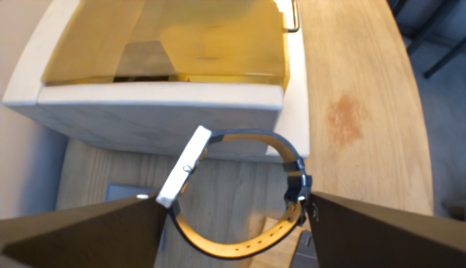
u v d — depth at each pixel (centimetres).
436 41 140.4
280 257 29.5
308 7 44.8
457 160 111.9
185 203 34.2
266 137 11.5
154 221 9.7
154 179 35.7
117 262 6.1
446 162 112.8
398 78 37.8
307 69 39.7
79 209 5.9
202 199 34.2
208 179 35.1
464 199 103.0
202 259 31.3
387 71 38.5
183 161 9.3
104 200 34.0
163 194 9.0
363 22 42.7
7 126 25.1
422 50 140.7
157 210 10.2
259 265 29.4
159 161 36.6
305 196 10.6
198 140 9.6
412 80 37.5
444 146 116.2
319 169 34.1
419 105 35.7
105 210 6.2
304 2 45.4
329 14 43.9
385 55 39.7
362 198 31.9
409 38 144.9
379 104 36.5
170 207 9.6
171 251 31.9
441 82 130.7
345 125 35.8
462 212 100.7
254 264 29.5
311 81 38.9
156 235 9.8
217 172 35.3
